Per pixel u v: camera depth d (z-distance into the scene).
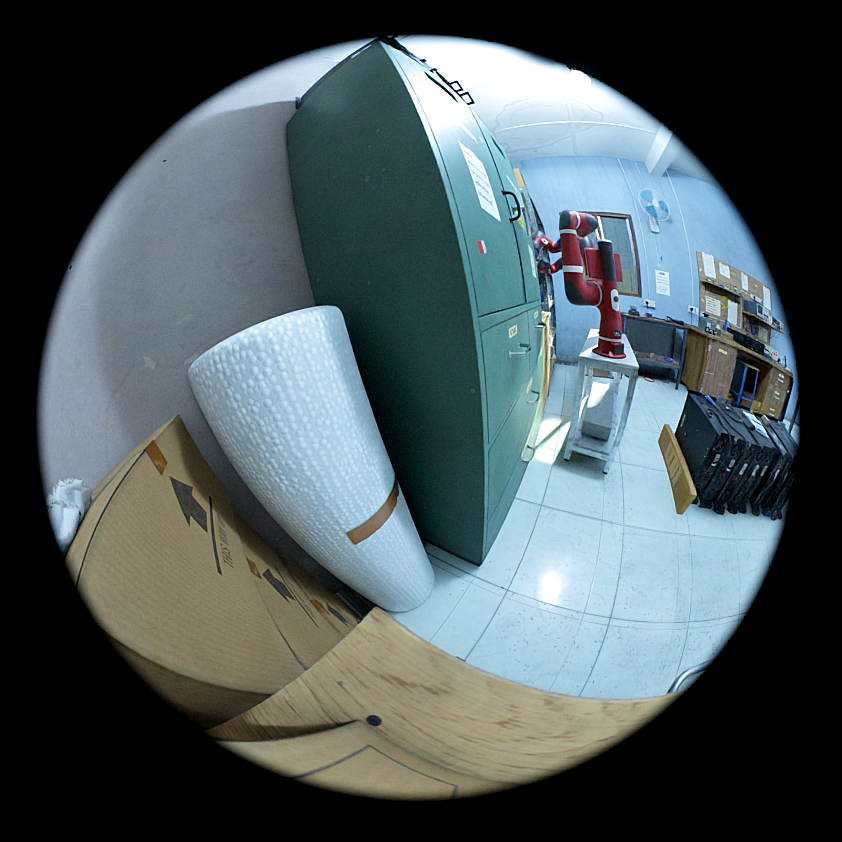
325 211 0.347
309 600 0.373
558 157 0.960
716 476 0.354
